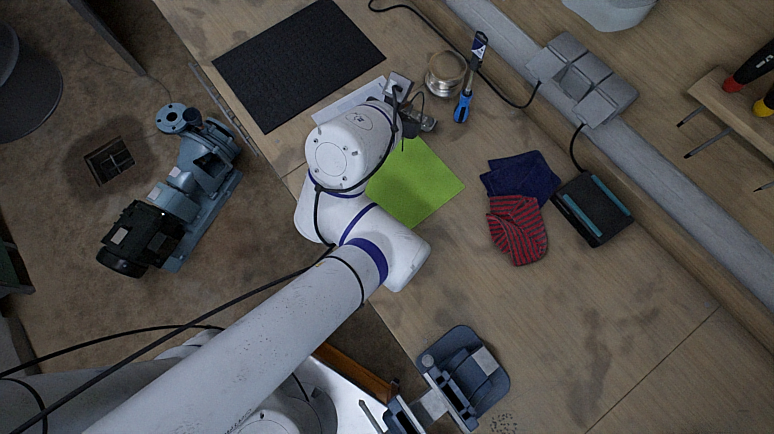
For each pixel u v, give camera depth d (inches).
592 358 31.95
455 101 40.40
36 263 72.81
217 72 42.49
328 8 44.84
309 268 21.39
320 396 36.82
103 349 67.39
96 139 81.24
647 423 30.31
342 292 18.86
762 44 20.10
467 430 25.80
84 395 16.80
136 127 81.91
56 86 84.15
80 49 89.20
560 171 37.48
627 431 30.17
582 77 28.32
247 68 42.39
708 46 22.23
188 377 13.27
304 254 71.87
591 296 33.57
